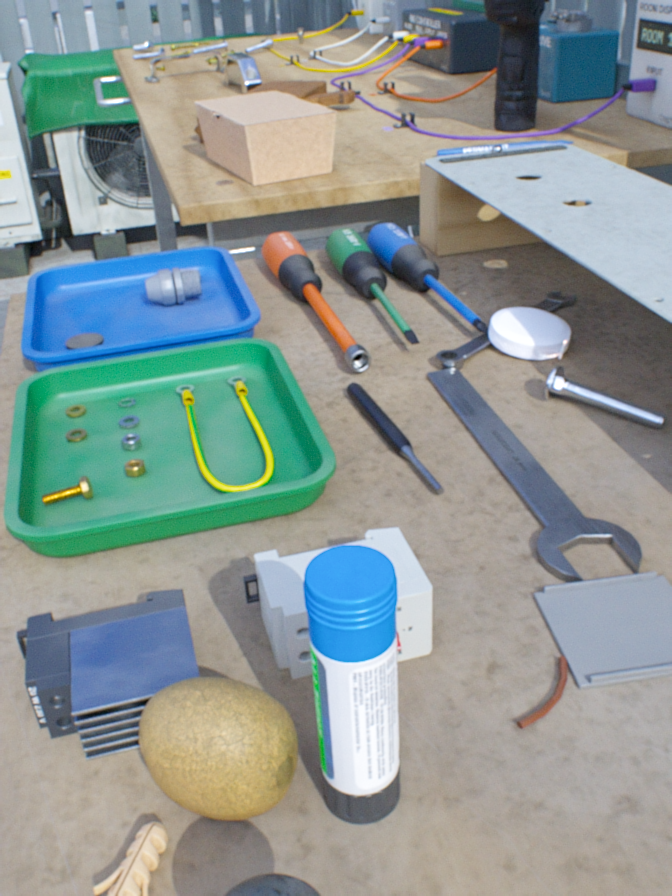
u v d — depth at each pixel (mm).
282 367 513
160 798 289
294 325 620
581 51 1032
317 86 1092
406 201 848
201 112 862
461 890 256
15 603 378
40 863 271
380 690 248
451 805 281
